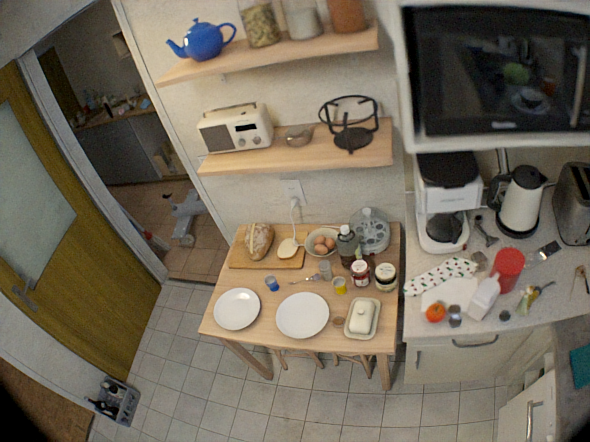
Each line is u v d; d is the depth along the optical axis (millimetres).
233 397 1618
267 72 1100
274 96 1159
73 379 1417
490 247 1027
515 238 1015
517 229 1002
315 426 1411
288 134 1105
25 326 1196
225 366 1792
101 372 1675
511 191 972
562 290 805
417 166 973
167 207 3151
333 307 1198
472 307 823
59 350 1393
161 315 2169
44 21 1027
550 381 688
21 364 1061
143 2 965
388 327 1082
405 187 1310
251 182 1458
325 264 1361
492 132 659
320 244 1365
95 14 2708
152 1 961
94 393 1543
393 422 1339
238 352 1379
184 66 952
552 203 1057
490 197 1048
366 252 1322
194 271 2449
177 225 2674
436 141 711
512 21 491
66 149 1603
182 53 918
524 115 612
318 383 1617
